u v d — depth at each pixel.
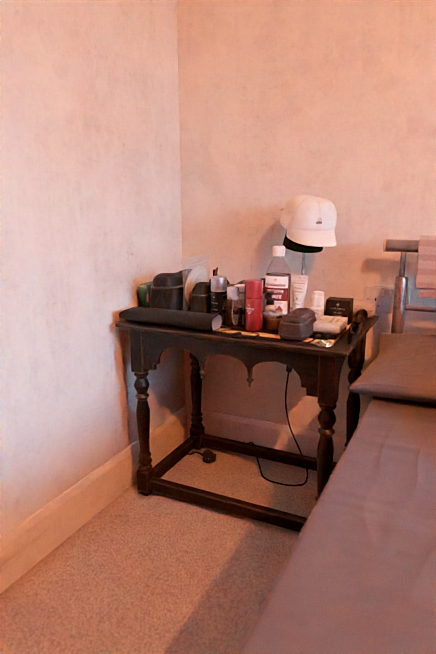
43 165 1.359
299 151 1.761
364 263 1.748
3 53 1.213
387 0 1.549
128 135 1.667
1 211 1.254
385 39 1.574
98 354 1.644
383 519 0.790
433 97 1.552
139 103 1.702
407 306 1.606
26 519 1.431
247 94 1.796
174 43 1.849
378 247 1.717
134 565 1.454
